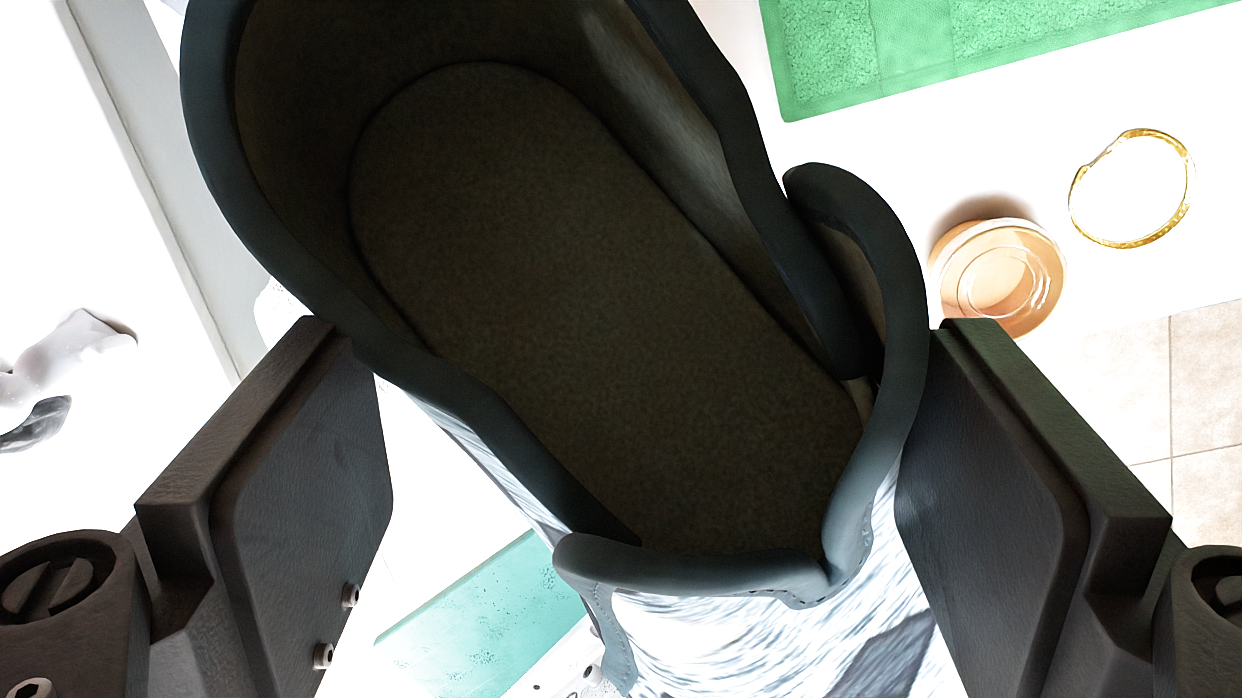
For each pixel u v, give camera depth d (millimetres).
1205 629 56
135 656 58
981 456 82
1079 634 67
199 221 545
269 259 97
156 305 513
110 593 61
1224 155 411
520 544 581
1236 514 1504
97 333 510
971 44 392
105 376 501
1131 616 65
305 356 89
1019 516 74
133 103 503
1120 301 444
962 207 428
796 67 401
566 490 102
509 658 625
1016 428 77
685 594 86
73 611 59
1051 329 453
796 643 124
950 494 90
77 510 581
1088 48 394
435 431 499
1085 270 438
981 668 82
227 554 70
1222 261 433
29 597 62
